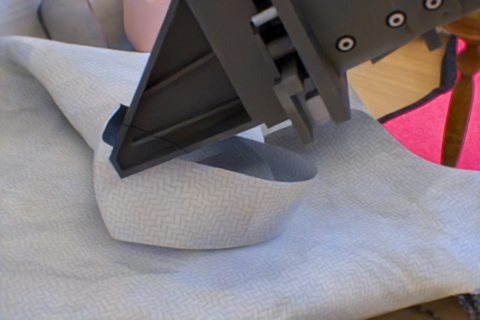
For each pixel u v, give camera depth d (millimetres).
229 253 449
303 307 428
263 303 419
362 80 768
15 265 420
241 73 378
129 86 513
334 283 439
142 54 549
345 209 502
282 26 386
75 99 511
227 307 412
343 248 457
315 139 543
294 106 353
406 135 662
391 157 529
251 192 433
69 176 493
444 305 525
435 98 717
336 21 362
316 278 436
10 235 437
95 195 482
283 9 341
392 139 532
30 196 468
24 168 494
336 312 442
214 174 430
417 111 697
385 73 781
